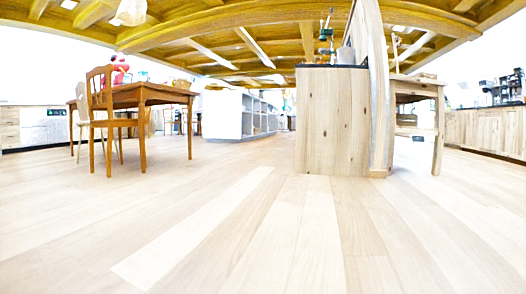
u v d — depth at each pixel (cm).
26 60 190.3
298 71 155.7
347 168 151.5
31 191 68.8
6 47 126.6
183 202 97.2
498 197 61.0
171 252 54.5
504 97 154.6
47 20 199.8
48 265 28.2
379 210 84.1
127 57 491.4
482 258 28.5
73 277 29.7
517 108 110.9
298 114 158.9
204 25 371.2
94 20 277.2
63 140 277.8
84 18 254.8
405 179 130.8
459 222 55.0
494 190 72.2
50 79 265.3
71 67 317.1
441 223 59.4
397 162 197.8
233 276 46.6
